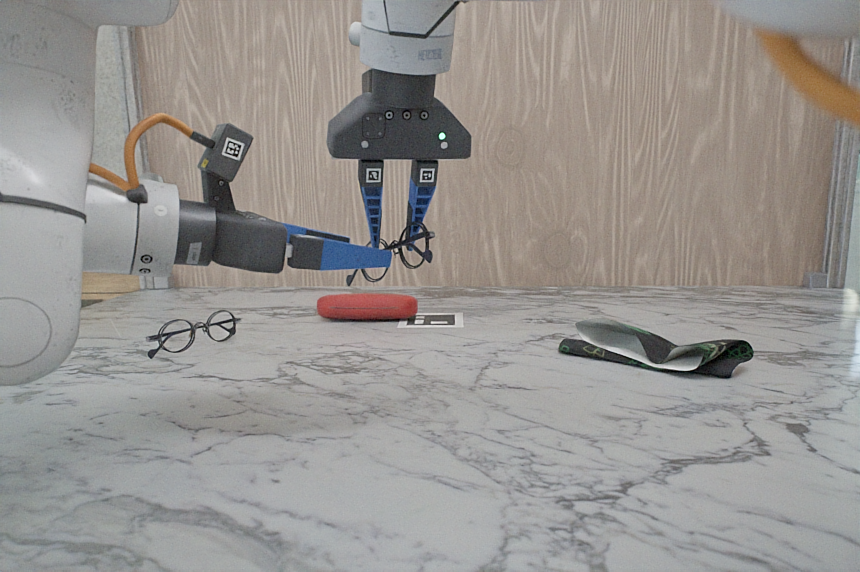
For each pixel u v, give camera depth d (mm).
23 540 398
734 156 1184
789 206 1191
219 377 711
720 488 445
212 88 1245
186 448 525
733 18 1143
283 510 424
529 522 404
